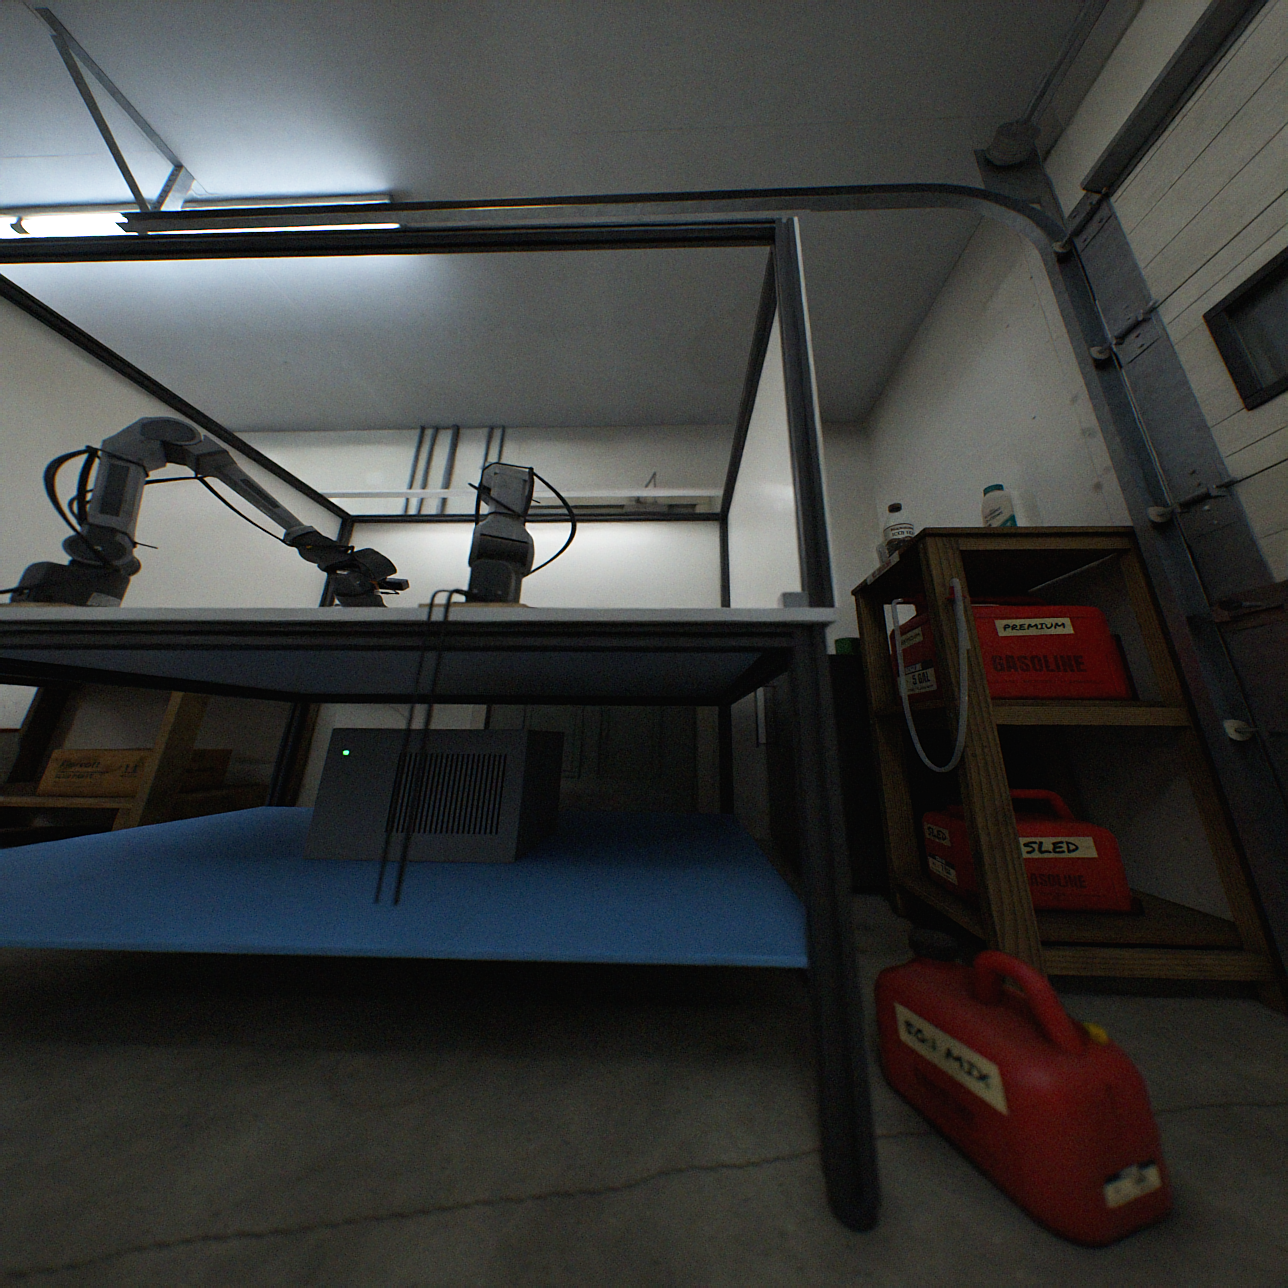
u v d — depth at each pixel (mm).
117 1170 412
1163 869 906
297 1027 616
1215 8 735
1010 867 733
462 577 1657
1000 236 1381
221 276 1678
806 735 488
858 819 1200
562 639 529
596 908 585
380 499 2368
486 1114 477
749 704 1971
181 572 1161
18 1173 409
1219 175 774
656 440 2420
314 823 820
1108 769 1024
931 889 934
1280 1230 371
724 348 1966
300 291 1732
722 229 726
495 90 1188
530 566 634
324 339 1942
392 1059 557
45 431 910
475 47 1114
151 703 2072
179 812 1496
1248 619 727
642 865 785
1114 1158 372
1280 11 696
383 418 2420
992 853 740
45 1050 567
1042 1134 378
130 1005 662
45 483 574
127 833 995
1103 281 984
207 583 1226
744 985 733
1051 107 1192
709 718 1943
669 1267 341
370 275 1669
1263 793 720
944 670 851
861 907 1080
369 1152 433
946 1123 447
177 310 1814
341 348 1985
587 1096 503
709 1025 629
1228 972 681
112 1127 457
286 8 1057
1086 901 810
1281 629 689
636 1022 634
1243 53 741
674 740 1938
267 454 2486
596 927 526
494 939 493
